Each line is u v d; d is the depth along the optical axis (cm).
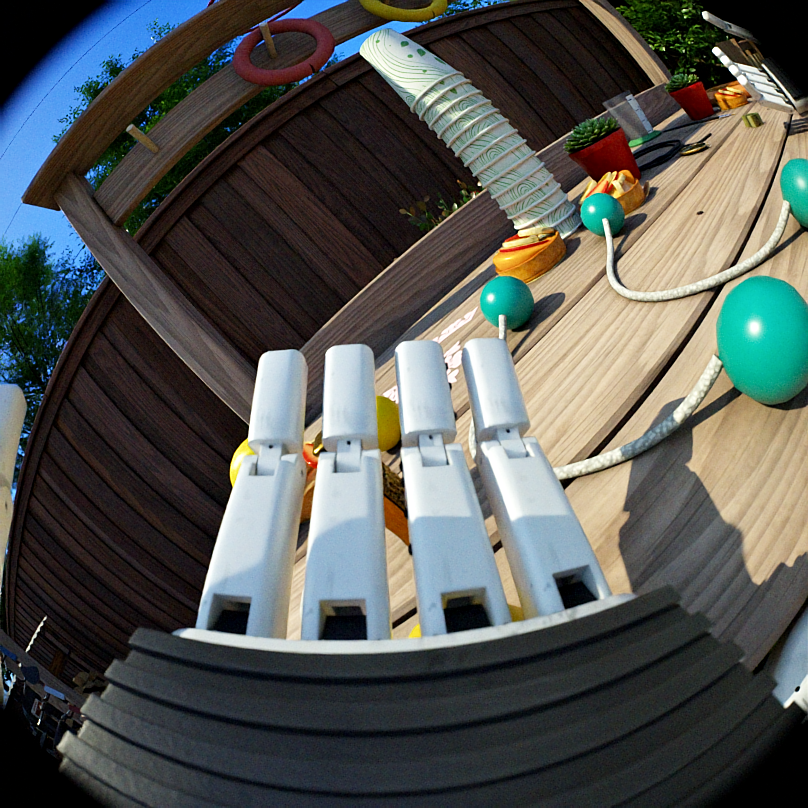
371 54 25.0
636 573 8.2
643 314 16.1
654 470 10.1
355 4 33.0
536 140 138.0
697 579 6.5
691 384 11.0
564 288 25.3
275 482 7.3
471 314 36.6
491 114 27.7
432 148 131.6
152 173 37.6
